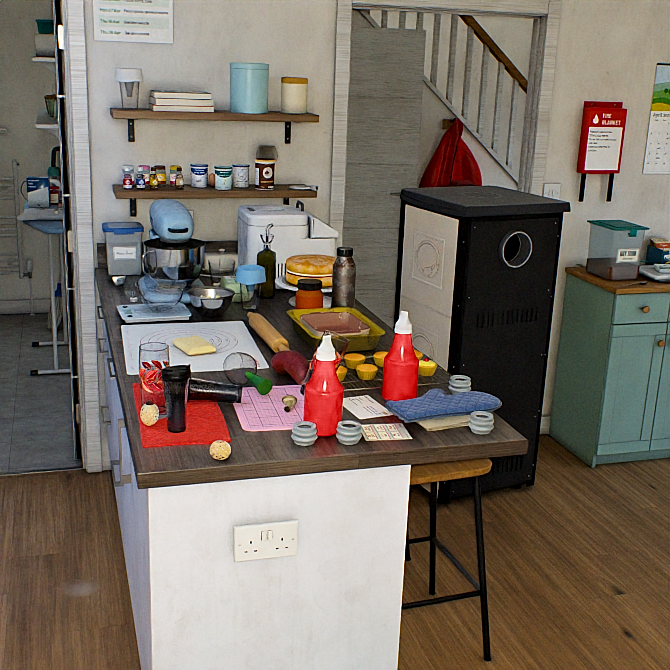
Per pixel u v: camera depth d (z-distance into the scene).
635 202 4.445
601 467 4.305
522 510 3.859
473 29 5.646
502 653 2.915
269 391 2.433
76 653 2.835
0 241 6.255
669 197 4.491
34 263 6.359
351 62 5.370
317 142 3.923
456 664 2.853
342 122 3.914
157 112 3.513
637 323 4.120
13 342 5.789
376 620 2.271
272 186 3.750
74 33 3.522
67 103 3.633
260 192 3.713
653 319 4.128
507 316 3.750
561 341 4.502
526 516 3.808
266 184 3.732
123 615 3.035
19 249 6.231
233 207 3.902
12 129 6.075
